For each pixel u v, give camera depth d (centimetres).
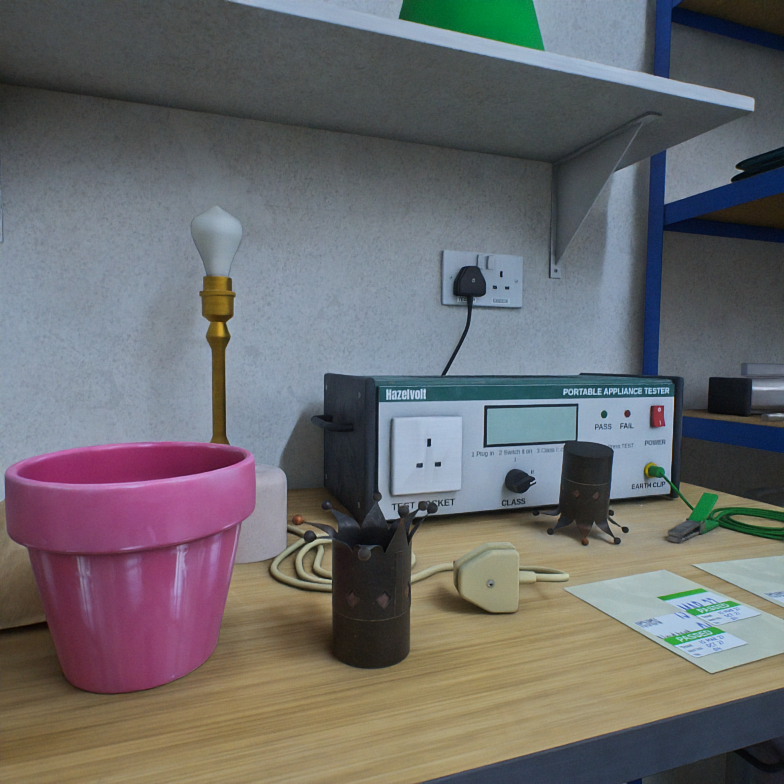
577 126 79.1
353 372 85.1
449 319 89.8
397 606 34.5
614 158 81.6
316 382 83.3
